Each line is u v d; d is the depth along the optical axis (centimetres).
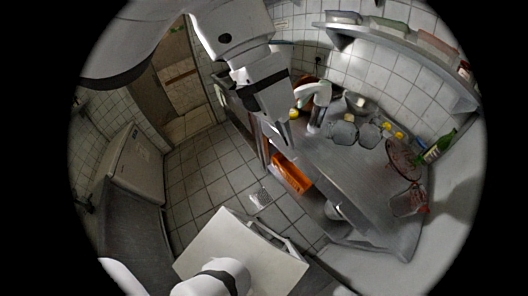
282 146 57.7
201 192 111.9
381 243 24.0
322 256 63.9
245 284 17.3
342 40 48.8
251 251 27.3
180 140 166.3
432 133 28.8
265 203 107.9
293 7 51.1
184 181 118.7
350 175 33.9
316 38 61.4
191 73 174.7
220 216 34.3
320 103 35.1
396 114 47.5
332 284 23.8
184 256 22.0
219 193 113.0
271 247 28.4
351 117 49.2
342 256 46.7
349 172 34.7
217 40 7.1
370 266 23.6
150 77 119.6
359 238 50.7
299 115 54.6
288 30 72.6
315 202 86.6
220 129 179.9
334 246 66.2
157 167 109.7
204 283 9.7
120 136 57.1
